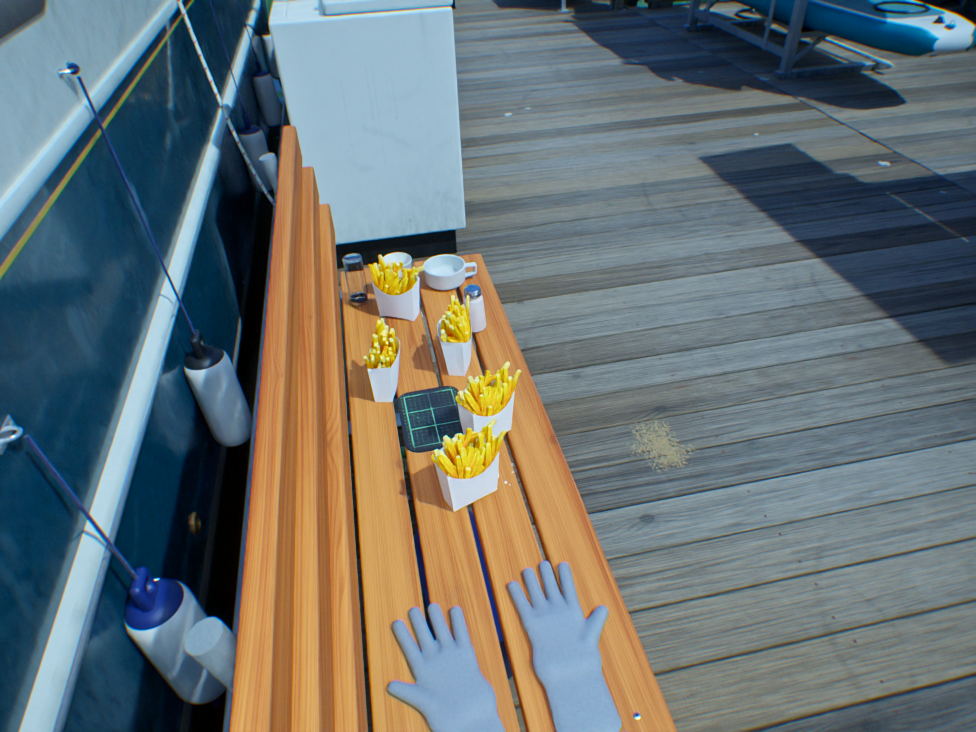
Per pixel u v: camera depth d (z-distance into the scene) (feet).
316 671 2.118
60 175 4.799
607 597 3.381
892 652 4.677
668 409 6.689
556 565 3.538
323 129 7.834
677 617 4.938
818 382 6.930
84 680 4.049
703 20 17.848
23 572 3.606
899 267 8.618
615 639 3.206
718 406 6.704
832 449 6.191
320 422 3.160
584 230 9.700
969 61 15.515
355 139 7.979
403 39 7.429
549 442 4.245
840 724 4.320
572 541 3.653
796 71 14.871
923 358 7.175
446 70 7.719
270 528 2.149
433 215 8.775
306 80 7.478
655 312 8.014
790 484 5.887
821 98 13.850
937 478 5.884
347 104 7.721
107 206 5.577
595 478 6.014
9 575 3.481
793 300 8.110
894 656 4.654
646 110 13.642
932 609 4.948
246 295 11.473
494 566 3.546
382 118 7.896
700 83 14.911
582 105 14.019
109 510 4.527
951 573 5.145
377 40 7.381
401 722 2.940
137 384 5.504
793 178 10.839
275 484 2.297
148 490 5.494
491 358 4.938
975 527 5.466
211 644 1.928
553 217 10.048
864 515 5.597
